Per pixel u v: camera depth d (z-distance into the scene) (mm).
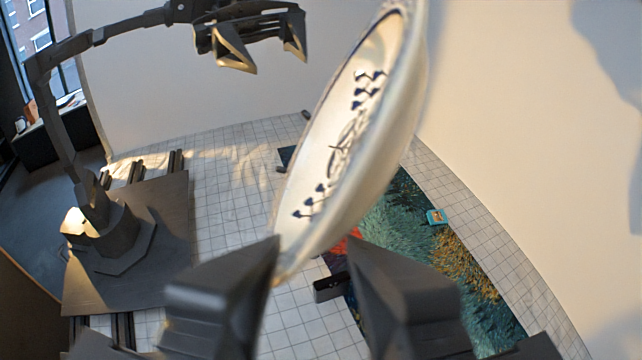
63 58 190
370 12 805
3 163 1578
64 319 676
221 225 586
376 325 97
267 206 640
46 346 454
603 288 309
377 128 85
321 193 249
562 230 434
